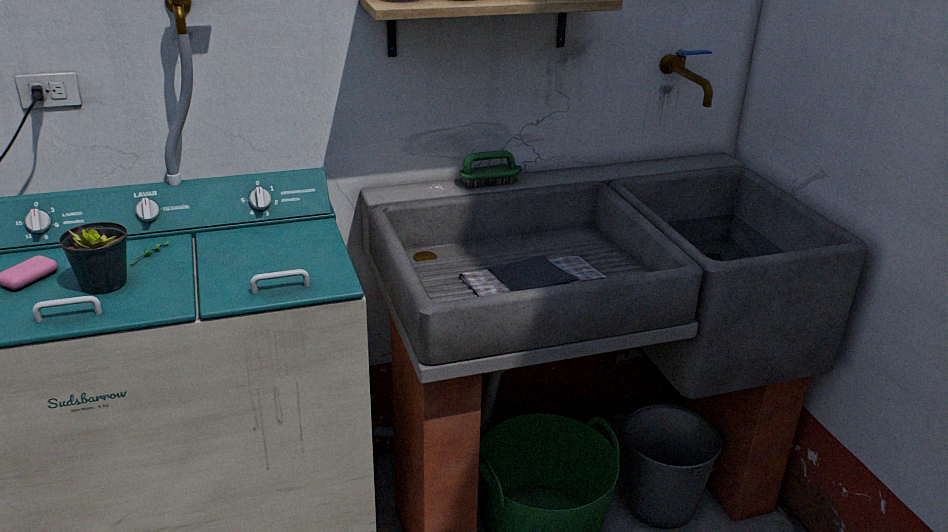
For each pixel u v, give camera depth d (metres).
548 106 2.100
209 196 1.836
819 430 2.144
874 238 1.877
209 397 1.622
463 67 1.982
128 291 1.593
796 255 1.789
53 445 1.567
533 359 1.687
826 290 1.856
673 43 2.125
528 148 2.139
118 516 1.688
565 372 2.543
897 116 1.769
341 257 1.735
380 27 1.877
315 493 1.820
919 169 1.731
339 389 1.709
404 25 1.891
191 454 1.672
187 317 1.524
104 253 1.534
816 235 1.964
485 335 1.620
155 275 1.650
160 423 1.616
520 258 1.963
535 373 2.508
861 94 1.859
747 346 1.863
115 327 1.490
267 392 1.658
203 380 1.600
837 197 1.973
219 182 1.846
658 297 1.712
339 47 1.869
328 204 1.905
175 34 1.751
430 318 1.564
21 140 1.756
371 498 1.878
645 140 2.237
